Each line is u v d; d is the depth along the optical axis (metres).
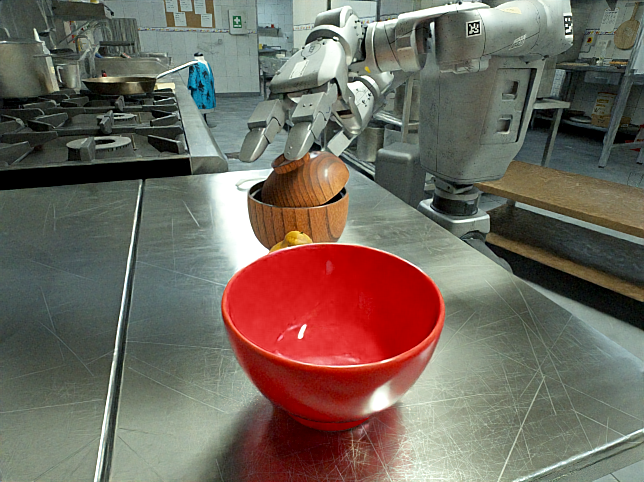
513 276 0.475
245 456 0.263
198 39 8.148
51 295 0.424
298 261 0.339
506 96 0.662
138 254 0.508
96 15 3.882
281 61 4.861
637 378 0.331
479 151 0.693
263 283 0.322
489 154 0.703
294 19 5.935
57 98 1.568
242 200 0.688
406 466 0.258
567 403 0.307
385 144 2.892
